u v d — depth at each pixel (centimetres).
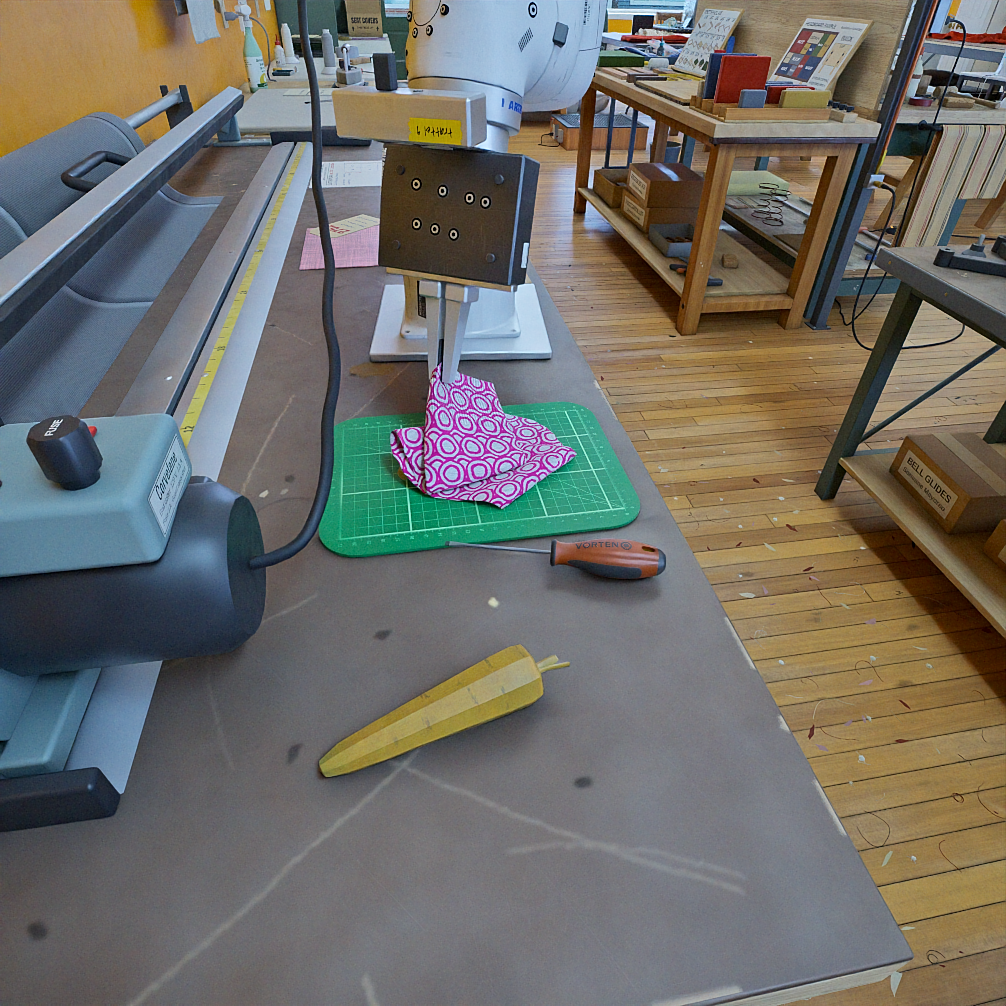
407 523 45.8
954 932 101.9
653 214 325.8
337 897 27.4
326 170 129.1
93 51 123.3
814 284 281.3
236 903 27.1
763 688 36.0
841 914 27.2
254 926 26.4
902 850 111.7
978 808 117.7
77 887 27.4
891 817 116.2
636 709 34.8
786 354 262.0
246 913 26.8
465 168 42.2
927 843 112.7
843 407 229.9
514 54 39.4
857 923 26.9
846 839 29.6
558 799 30.9
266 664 36.6
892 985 96.1
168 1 171.1
